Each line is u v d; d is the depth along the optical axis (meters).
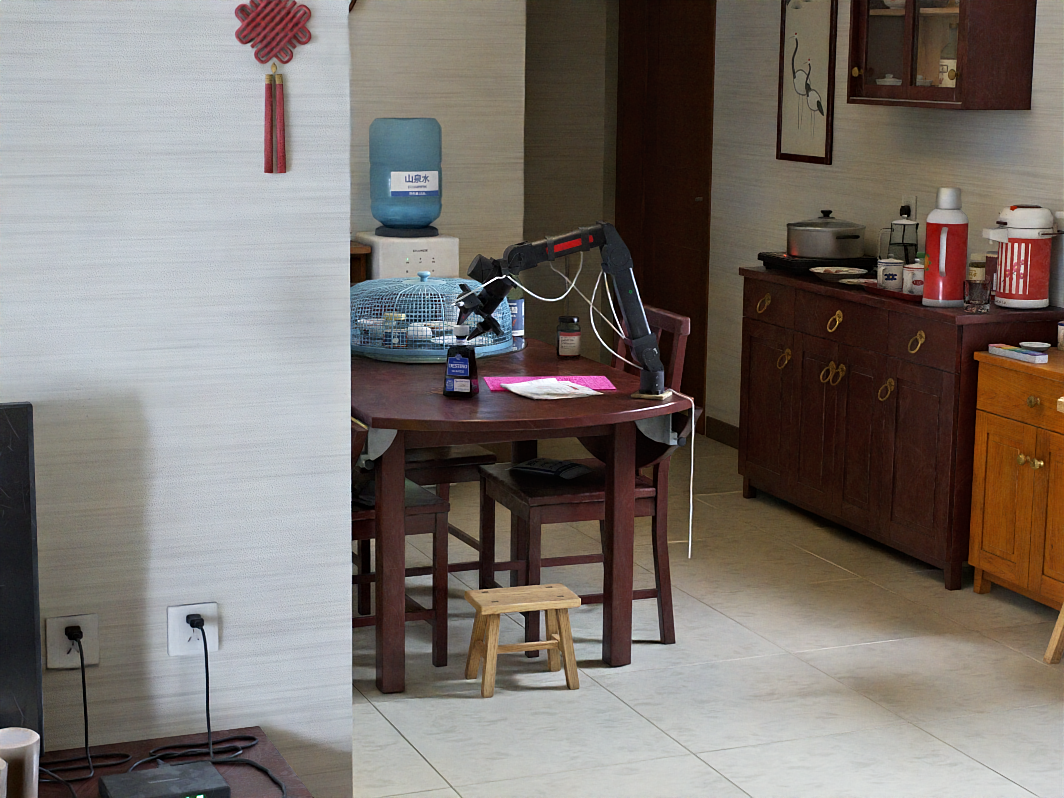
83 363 3.109
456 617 5.611
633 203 9.002
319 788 3.388
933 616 5.676
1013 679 5.109
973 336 5.821
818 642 5.412
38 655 2.964
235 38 3.114
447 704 4.864
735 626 5.554
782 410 6.810
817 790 4.323
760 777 4.397
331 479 3.301
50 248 3.059
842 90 7.140
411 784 4.331
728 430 8.104
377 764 4.450
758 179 7.769
